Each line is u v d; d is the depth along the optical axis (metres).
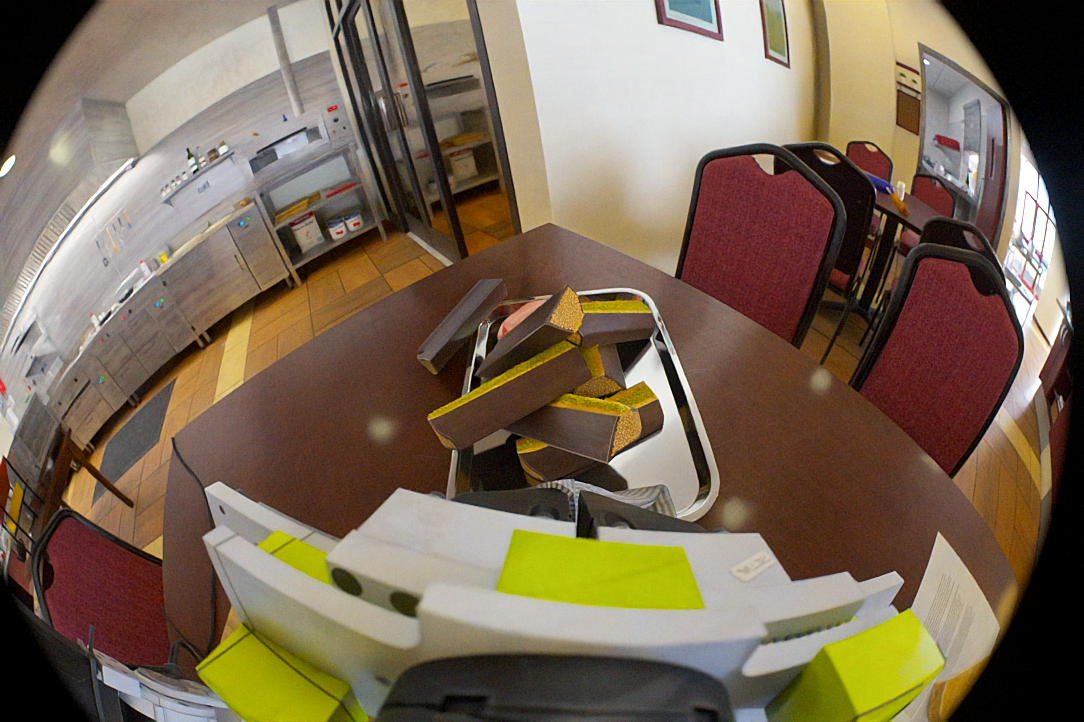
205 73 1.437
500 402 0.300
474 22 0.708
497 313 0.512
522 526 0.070
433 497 0.077
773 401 0.328
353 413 0.428
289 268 2.551
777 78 1.219
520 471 0.334
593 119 0.887
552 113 0.814
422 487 0.338
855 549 0.187
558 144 0.883
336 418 0.426
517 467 0.338
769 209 0.562
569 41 0.691
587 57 0.746
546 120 0.819
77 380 1.359
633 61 0.815
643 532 0.069
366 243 3.045
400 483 0.344
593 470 0.321
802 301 0.569
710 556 0.059
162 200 1.751
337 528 0.312
